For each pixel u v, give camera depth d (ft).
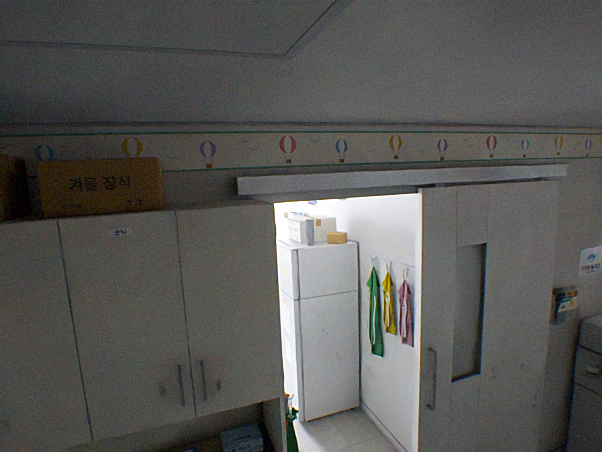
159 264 3.643
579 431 7.914
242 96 3.302
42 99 2.970
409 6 1.599
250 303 4.027
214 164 4.859
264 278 4.044
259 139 5.020
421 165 5.991
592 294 8.071
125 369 3.661
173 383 3.849
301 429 9.995
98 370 3.573
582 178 7.430
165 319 3.734
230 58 2.219
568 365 8.115
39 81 2.452
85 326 3.481
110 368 3.610
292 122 5.049
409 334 7.974
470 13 1.687
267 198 5.145
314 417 10.230
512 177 6.440
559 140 7.042
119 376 3.650
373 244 9.336
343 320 10.126
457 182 6.295
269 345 4.172
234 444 4.737
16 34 1.496
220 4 1.357
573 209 7.454
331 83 2.965
